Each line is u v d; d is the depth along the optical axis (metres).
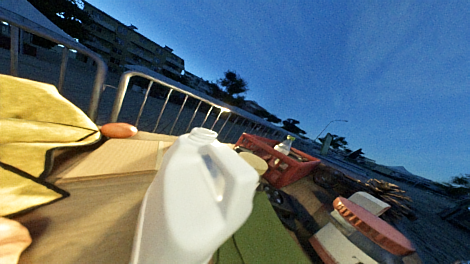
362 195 0.235
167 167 0.094
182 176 0.085
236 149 0.274
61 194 0.114
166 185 0.077
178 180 0.081
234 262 0.110
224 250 0.116
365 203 0.226
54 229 0.091
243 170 0.067
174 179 0.082
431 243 1.441
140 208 0.127
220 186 0.081
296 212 0.202
